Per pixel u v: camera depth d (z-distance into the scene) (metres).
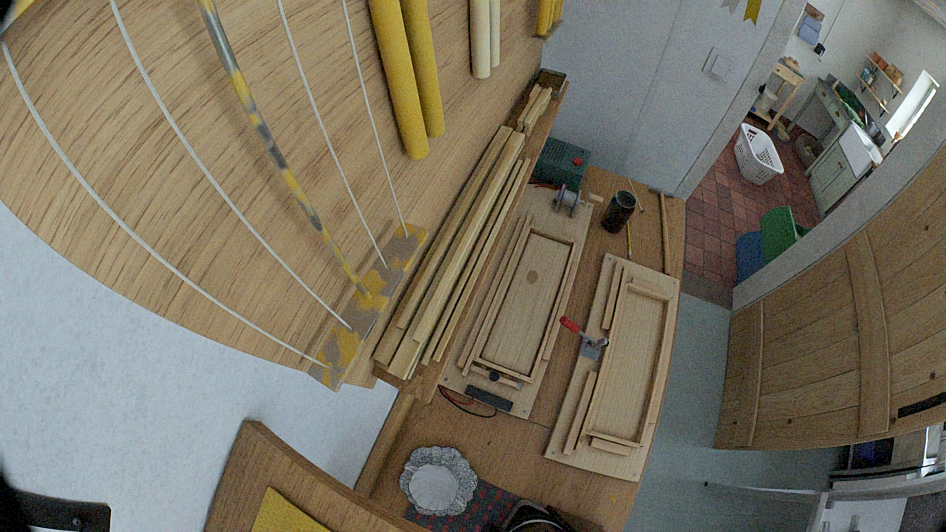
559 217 0.802
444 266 0.394
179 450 0.113
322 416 0.299
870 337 0.493
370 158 0.226
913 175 0.358
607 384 0.593
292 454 0.174
